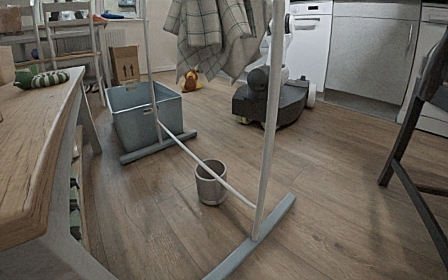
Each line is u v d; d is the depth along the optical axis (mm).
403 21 781
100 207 406
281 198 499
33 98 196
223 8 347
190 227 396
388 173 468
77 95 452
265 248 343
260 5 445
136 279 244
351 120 1033
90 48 1774
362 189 492
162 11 2441
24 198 51
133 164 624
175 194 506
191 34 375
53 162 98
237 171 628
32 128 114
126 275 247
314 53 1278
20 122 121
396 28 824
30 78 240
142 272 262
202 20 377
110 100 972
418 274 195
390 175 464
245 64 479
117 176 547
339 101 1276
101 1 1897
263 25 470
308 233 372
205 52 443
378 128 906
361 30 992
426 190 312
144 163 638
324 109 1226
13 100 182
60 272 67
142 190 504
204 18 374
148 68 618
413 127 398
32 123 123
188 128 945
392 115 985
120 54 1441
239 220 426
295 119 975
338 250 312
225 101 1383
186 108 1227
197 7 367
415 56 779
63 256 73
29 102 178
